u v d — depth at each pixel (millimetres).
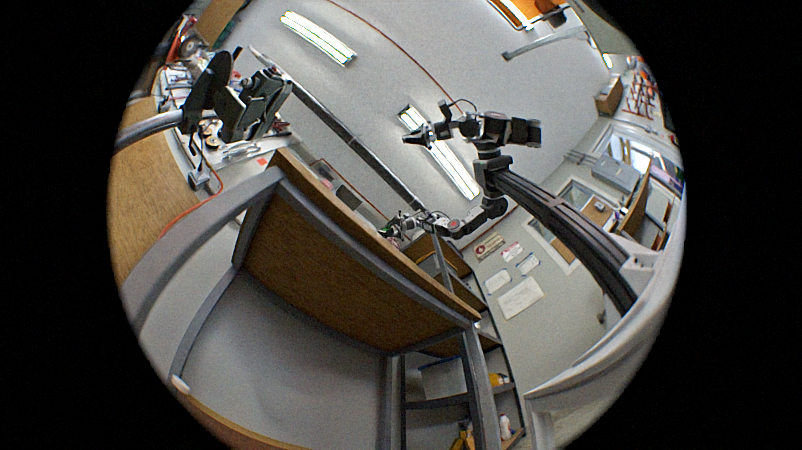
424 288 531
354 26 1150
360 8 1027
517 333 1043
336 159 1822
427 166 1857
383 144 1758
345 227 431
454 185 1947
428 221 823
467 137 448
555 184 1673
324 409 363
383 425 395
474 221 699
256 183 275
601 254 158
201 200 507
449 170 1789
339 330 687
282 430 166
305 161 1530
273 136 1277
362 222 451
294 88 1216
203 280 366
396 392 645
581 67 991
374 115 1622
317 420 298
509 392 668
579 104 1307
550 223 323
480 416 313
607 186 960
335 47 1184
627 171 668
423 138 460
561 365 531
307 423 260
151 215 202
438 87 1483
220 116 361
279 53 1204
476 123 420
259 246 471
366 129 1688
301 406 317
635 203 383
